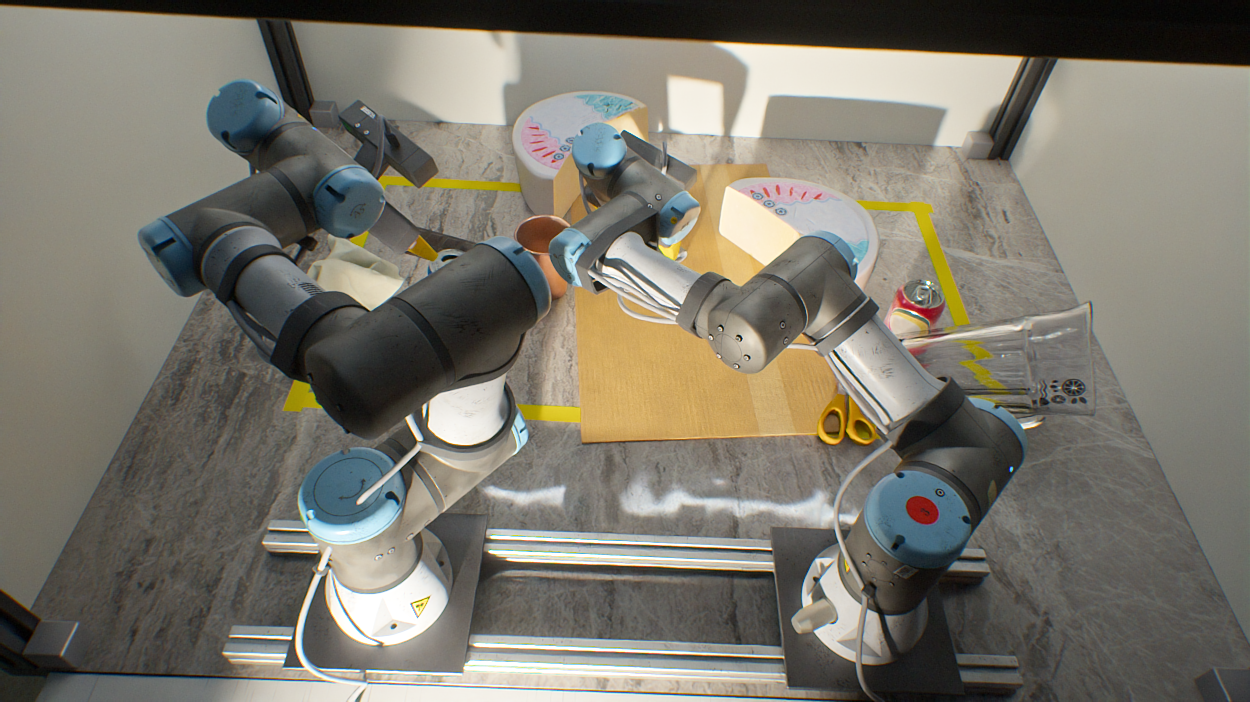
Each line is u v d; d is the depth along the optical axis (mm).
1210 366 950
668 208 887
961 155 1477
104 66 930
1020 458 781
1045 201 1335
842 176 1420
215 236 592
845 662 810
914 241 1309
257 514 935
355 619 778
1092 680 845
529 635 852
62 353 881
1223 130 947
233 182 1246
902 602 738
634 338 1136
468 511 948
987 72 1380
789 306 745
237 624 848
